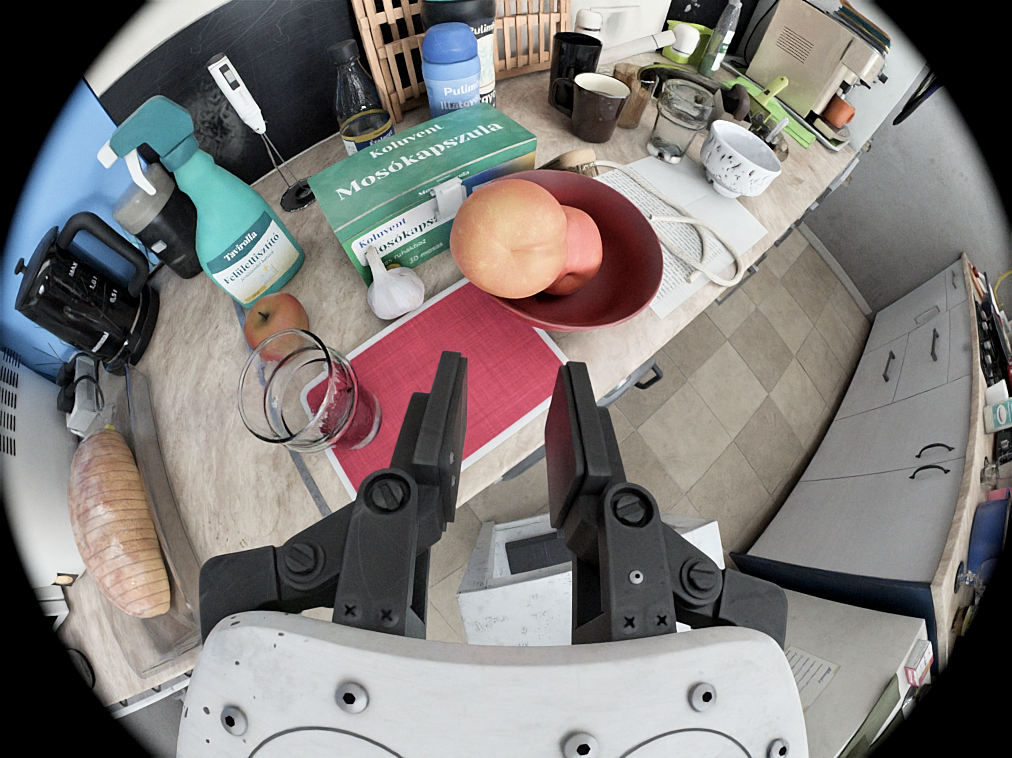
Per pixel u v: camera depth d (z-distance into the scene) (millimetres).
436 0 232
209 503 266
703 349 1349
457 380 84
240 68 238
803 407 1283
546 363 321
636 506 63
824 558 646
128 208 252
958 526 255
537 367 320
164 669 180
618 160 426
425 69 277
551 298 326
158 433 283
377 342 323
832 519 740
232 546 255
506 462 296
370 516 55
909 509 459
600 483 66
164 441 281
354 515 55
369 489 62
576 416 78
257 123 266
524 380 316
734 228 397
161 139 129
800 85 497
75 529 143
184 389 302
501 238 189
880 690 202
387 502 59
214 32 165
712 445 1222
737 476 1184
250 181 398
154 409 291
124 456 232
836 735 199
